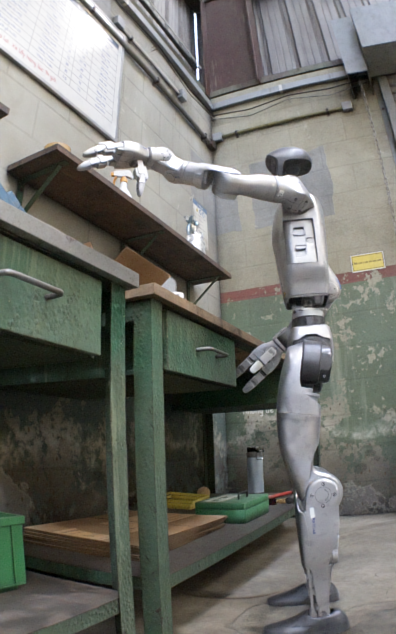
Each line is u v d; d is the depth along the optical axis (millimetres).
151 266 1588
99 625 1044
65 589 794
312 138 3184
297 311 1270
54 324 744
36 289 715
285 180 1171
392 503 2478
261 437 2906
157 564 897
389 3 2663
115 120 2249
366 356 2738
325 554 979
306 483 1029
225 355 1278
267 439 2887
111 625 1049
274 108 3370
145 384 997
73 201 1808
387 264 2792
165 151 1160
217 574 1561
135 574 930
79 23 2016
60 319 759
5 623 581
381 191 2896
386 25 2641
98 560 1046
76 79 1966
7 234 670
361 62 2810
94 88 2098
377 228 2863
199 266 2566
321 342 1187
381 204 2880
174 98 2907
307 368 1083
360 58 2819
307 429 1055
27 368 1245
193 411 2376
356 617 1007
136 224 2043
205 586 1416
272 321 3038
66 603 711
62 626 621
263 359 1445
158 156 1148
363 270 2847
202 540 1296
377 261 2819
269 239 3166
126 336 1127
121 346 906
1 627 562
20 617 616
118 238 2174
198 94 3379
